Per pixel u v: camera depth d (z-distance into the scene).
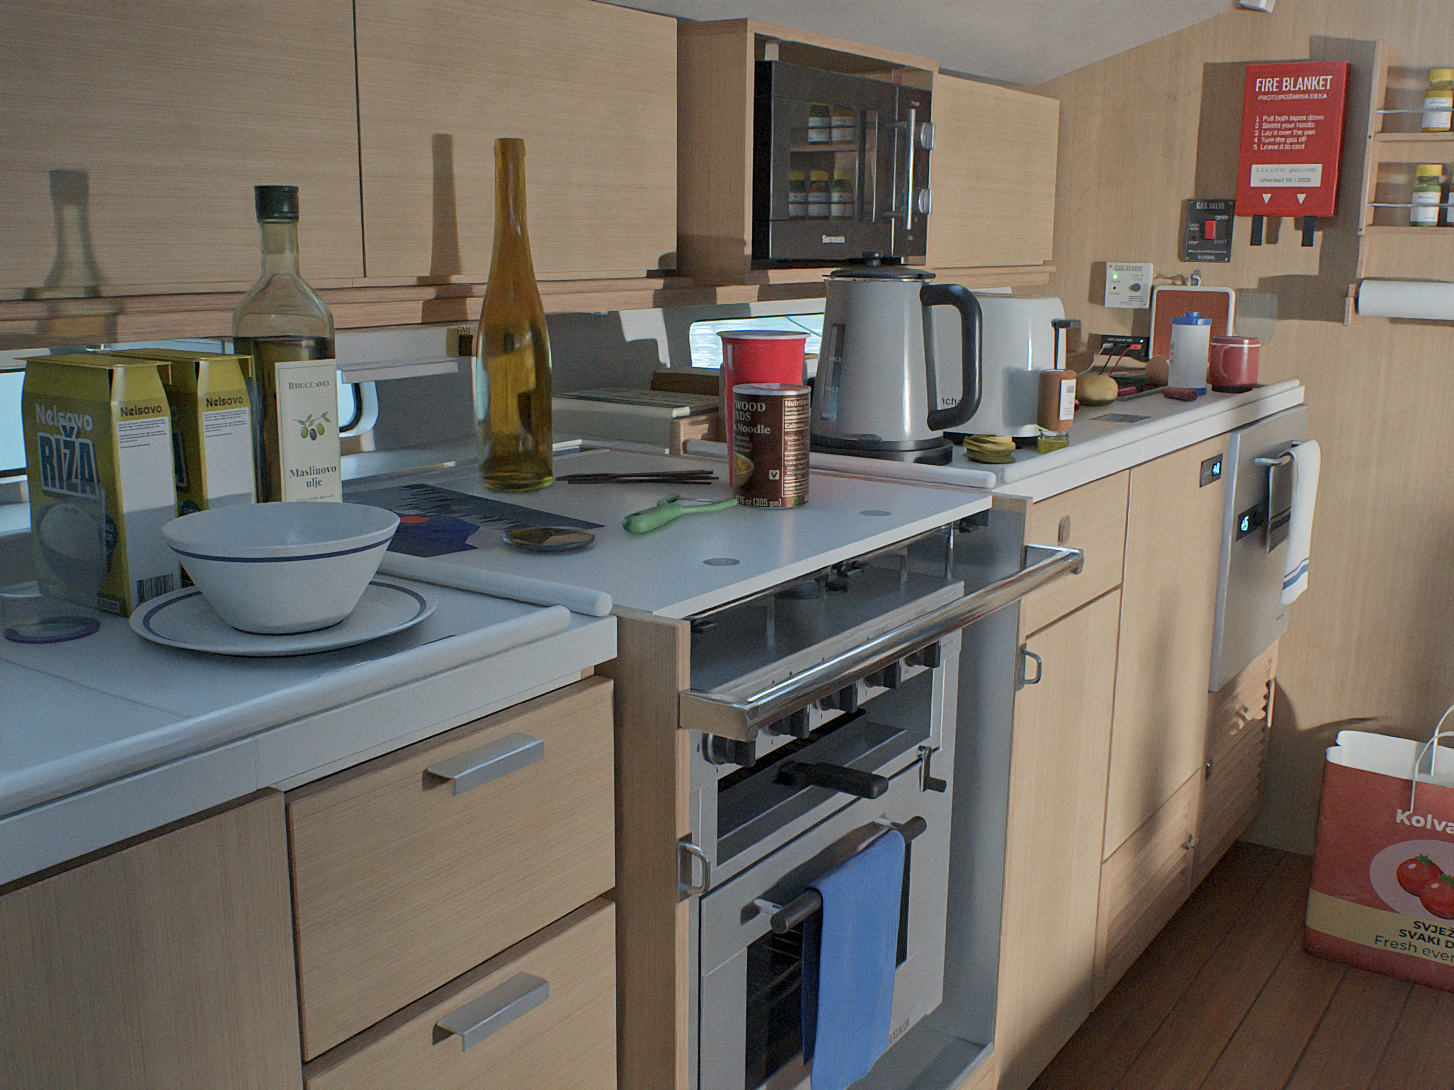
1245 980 2.326
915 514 1.388
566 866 1.003
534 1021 0.995
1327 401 2.635
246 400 1.042
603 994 1.059
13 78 1.109
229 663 0.890
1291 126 2.544
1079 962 1.989
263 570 0.884
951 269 2.475
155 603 0.968
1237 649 2.423
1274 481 2.452
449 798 0.896
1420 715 2.638
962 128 2.463
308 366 1.062
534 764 0.960
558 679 0.997
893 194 2.086
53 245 1.155
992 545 1.506
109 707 0.807
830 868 1.316
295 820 0.795
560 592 1.017
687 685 1.008
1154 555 2.019
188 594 0.996
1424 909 2.291
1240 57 2.615
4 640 0.932
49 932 0.679
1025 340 1.778
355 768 0.845
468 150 1.519
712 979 1.170
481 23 1.511
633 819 1.042
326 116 1.361
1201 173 2.690
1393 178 2.509
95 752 0.689
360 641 0.892
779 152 1.824
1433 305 2.419
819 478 1.583
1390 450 2.589
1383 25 2.475
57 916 0.681
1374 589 2.646
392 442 1.734
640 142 1.753
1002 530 1.497
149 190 1.219
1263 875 2.711
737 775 1.345
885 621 1.350
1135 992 2.287
